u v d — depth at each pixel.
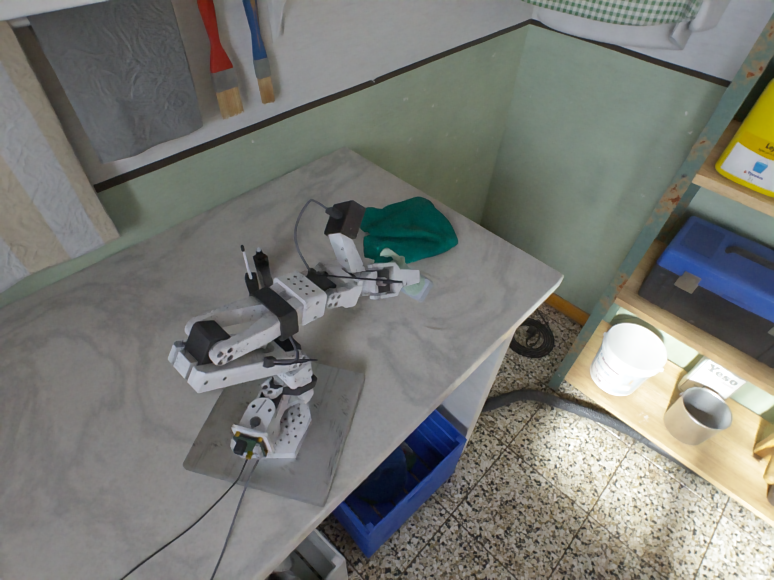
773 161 0.872
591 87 1.362
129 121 0.650
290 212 0.910
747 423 1.494
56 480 0.545
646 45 1.049
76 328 0.697
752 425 1.490
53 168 0.608
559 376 1.604
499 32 1.301
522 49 1.444
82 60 0.572
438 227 0.861
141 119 0.665
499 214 1.887
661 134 1.294
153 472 0.557
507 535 1.329
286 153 0.975
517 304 0.769
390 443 0.595
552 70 1.418
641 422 1.481
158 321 0.713
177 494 0.541
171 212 0.851
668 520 1.376
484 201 1.897
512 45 1.389
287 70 0.863
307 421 0.576
